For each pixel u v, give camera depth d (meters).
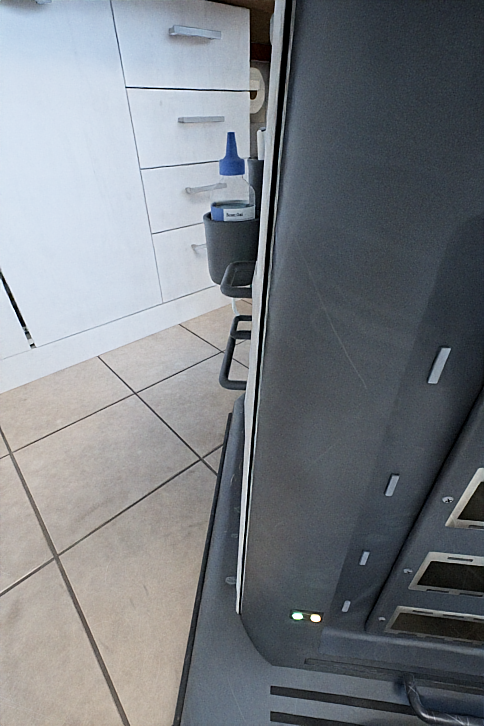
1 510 0.656
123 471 0.720
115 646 0.486
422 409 0.157
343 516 0.182
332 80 0.093
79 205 0.858
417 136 0.085
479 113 0.081
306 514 0.187
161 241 1.046
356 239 0.105
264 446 0.193
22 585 0.551
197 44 0.883
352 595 0.274
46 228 0.832
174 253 1.093
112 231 0.937
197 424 0.825
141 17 0.786
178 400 0.897
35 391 0.939
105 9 0.741
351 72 0.089
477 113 0.081
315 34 0.093
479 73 0.077
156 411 0.865
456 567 0.248
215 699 0.320
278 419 0.171
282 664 0.332
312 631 0.278
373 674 0.321
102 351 1.078
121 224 0.945
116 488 0.687
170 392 0.924
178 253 1.103
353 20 0.085
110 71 0.789
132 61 0.808
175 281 1.141
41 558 0.583
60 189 0.818
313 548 0.204
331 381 0.135
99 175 0.860
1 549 0.597
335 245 0.110
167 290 1.136
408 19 0.077
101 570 0.565
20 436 0.806
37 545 0.600
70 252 0.890
